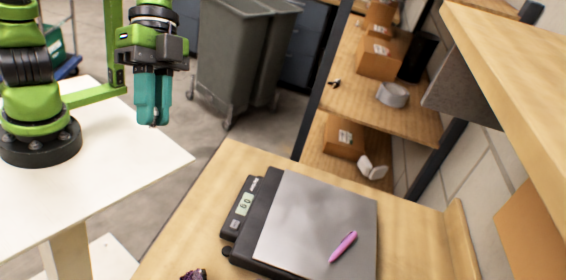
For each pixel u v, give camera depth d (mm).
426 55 1412
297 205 822
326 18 2861
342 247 733
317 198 855
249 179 881
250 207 802
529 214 481
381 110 1237
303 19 2892
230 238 742
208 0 2262
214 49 2384
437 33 1735
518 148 294
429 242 888
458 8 648
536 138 276
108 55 898
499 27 590
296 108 3080
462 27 533
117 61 483
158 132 974
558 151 261
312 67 3112
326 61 1068
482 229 810
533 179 263
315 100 1146
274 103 2832
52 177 772
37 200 718
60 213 706
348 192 898
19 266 1498
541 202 467
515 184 745
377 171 1560
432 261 841
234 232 742
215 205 831
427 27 1980
